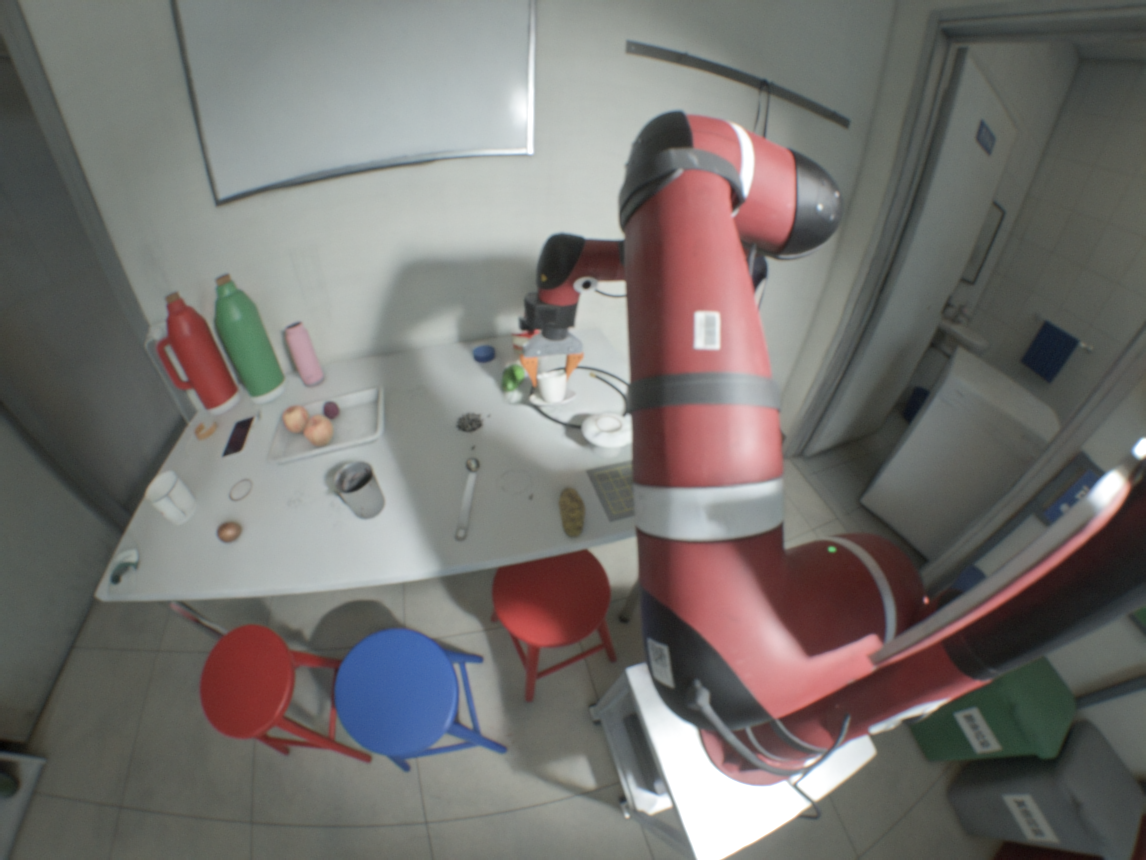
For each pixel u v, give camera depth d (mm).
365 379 957
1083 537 59
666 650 213
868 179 993
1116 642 333
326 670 954
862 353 1386
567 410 881
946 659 155
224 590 457
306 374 890
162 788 481
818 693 194
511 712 945
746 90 779
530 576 861
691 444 202
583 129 805
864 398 1678
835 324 1376
